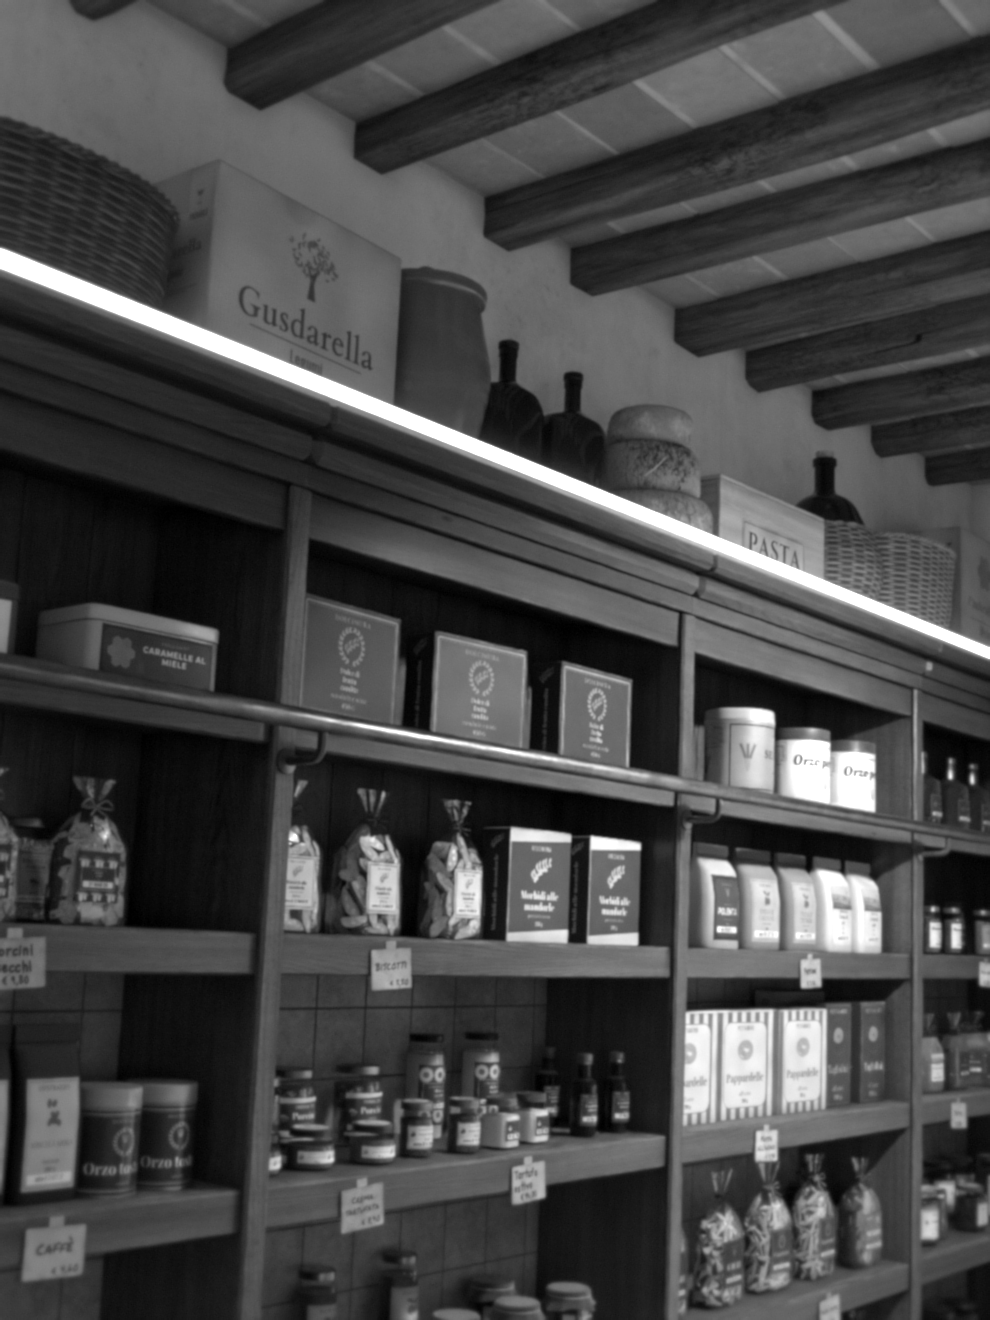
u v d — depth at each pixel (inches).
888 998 128.69
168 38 88.11
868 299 116.25
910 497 159.55
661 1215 98.63
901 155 100.46
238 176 79.22
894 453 153.42
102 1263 78.08
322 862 91.88
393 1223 94.09
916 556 135.87
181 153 88.26
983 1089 140.04
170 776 80.57
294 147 95.24
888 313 118.52
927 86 88.34
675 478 108.21
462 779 100.04
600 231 113.48
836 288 117.62
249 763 76.83
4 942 63.85
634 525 97.38
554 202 105.07
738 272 119.54
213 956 72.31
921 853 129.23
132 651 71.79
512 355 99.94
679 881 101.72
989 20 85.10
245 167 91.98
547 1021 106.67
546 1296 95.03
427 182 104.65
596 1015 104.19
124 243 71.57
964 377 135.10
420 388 89.51
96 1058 78.79
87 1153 68.66
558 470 101.91
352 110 97.97
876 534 135.34
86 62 83.56
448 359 89.93
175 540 83.39
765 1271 111.41
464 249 107.13
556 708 97.48
